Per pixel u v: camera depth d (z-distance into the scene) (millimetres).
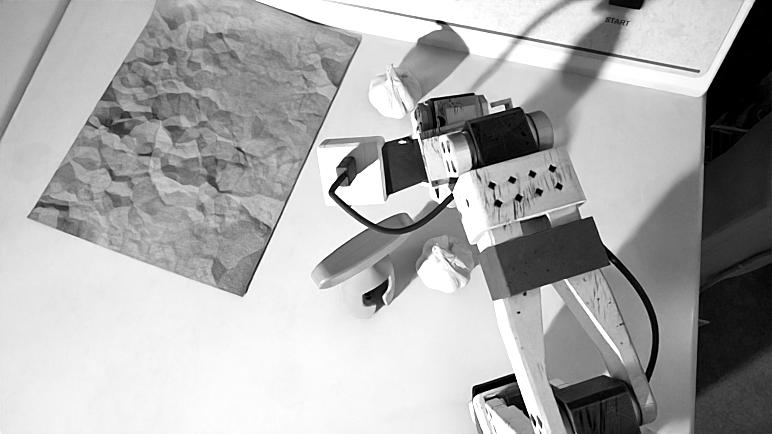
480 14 579
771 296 1473
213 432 483
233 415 488
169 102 586
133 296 520
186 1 615
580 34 575
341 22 613
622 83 606
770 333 1441
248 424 486
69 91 589
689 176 572
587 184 566
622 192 564
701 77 583
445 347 510
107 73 597
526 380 258
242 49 609
